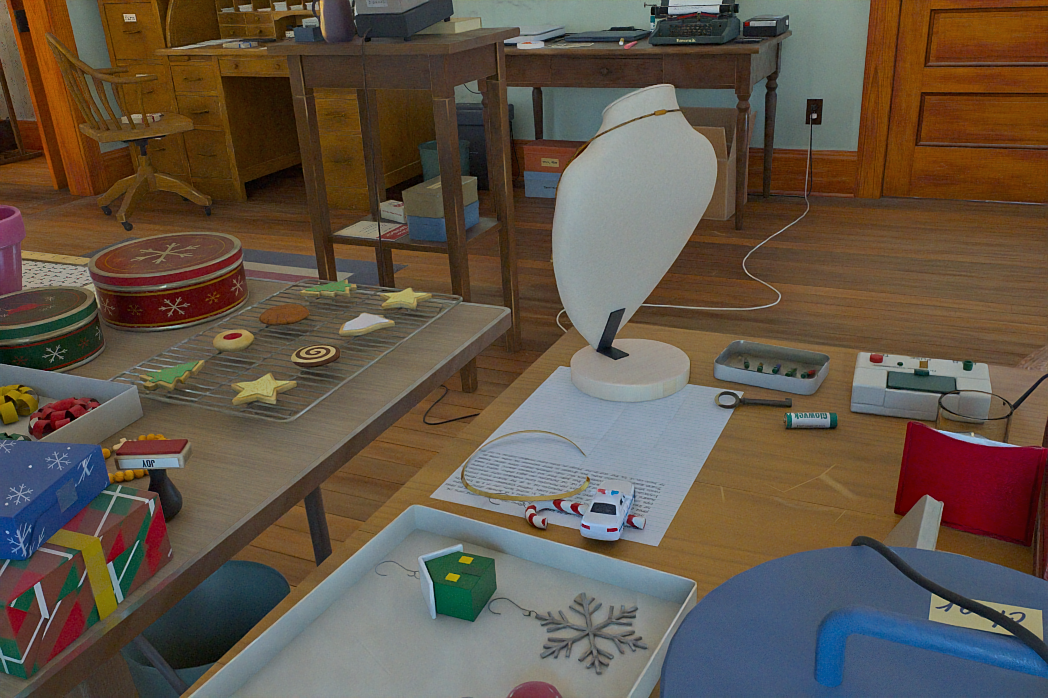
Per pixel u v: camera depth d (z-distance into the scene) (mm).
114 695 1543
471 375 2685
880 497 808
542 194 4694
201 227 4523
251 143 4969
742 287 3372
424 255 3926
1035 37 3870
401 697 620
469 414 2579
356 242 2697
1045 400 952
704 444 907
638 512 806
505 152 2706
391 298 1191
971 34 3961
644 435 929
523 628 675
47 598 637
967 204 4173
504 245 2813
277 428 943
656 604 691
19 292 1173
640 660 639
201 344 1159
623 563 702
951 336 2882
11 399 1004
